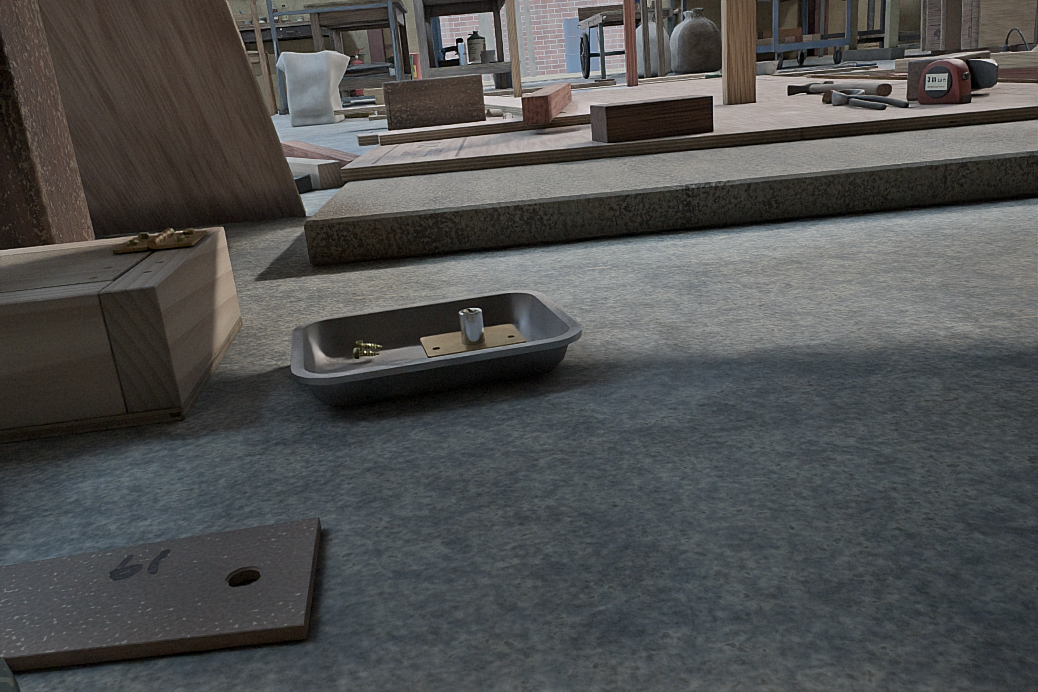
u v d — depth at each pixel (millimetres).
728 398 454
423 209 868
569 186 937
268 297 765
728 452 393
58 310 464
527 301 601
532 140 1340
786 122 1257
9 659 282
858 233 807
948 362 476
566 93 1961
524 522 349
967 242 737
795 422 418
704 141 1172
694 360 514
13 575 332
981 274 638
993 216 827
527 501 365
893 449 382
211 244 610
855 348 510
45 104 691
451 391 499
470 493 377
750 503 348
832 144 1099
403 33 7526
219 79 993
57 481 427
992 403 419
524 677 260
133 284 476
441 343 540
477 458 410
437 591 307
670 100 1187
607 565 314
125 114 1022
